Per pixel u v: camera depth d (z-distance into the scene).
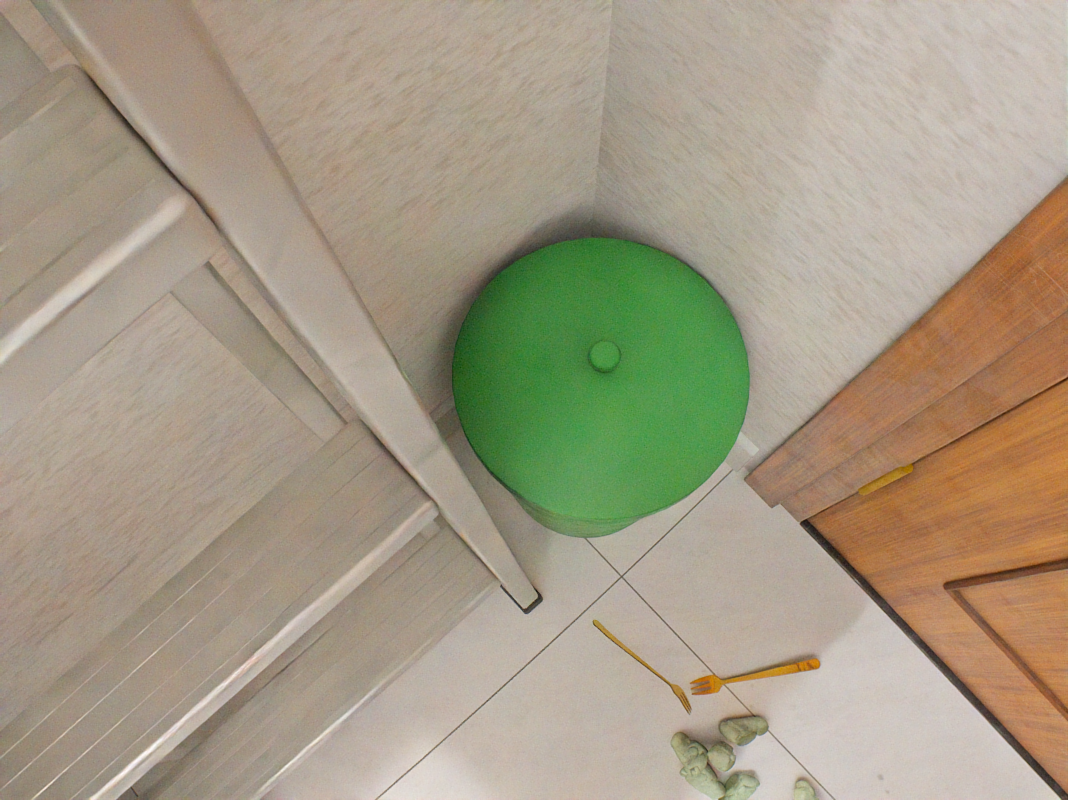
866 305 0.524
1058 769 0.794
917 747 0.847
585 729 0.861
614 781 0.844
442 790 0.843
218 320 0.330
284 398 0.415
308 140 0.402
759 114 0.472
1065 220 0.328
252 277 0.218
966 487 0.587
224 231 0.179
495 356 0.640
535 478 0.617
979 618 0.710
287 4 0.322
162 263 0.166
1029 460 0.499
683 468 0.618
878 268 0.485
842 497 0.771
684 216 0.638
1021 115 0.322
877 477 0.682
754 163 0.513
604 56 0.552
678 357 0.635
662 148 0.590
